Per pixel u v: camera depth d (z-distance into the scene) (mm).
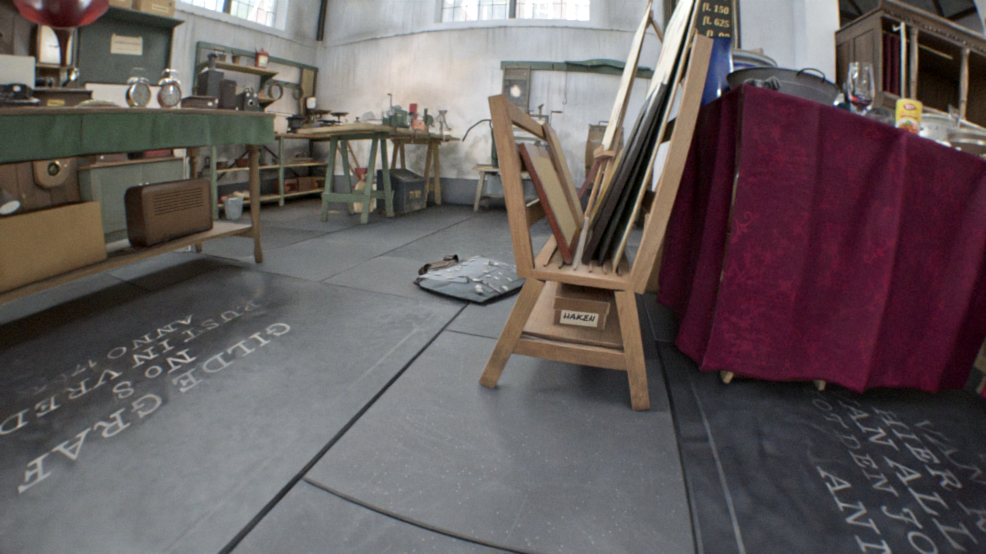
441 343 1110
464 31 3874
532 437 731
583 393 891
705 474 601
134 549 318
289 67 3977
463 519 522
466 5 3948
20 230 660
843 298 726
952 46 1627
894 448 549
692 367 1011
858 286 700
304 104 4300
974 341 578
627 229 794
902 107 587
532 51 3761
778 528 444
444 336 1156
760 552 408
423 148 4381
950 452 477
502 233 2814
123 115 867
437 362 1003
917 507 381
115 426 532
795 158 681
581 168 3983
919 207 579
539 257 900
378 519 503
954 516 328
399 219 3214
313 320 1185
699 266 910
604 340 829
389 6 3985
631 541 475
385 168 3077
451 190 4430
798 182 686
